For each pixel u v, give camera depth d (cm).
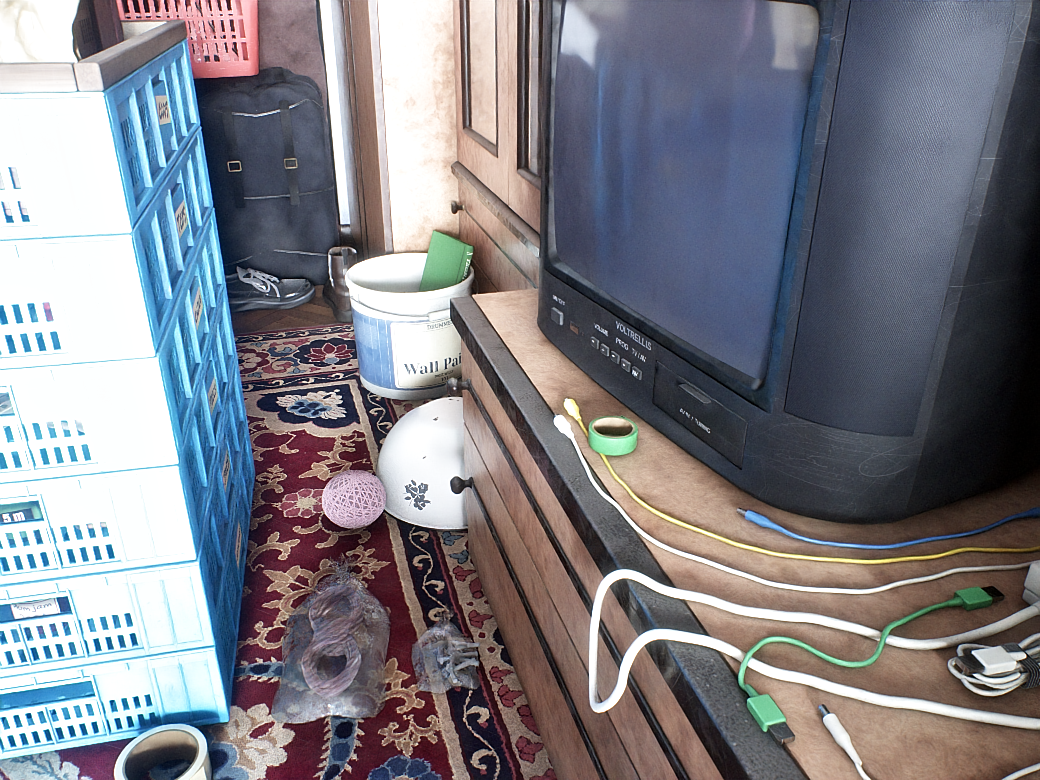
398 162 200.6
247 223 243.4
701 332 79.0
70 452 93.3
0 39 80.4
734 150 69.6
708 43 70.3
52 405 86.3
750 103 67.1
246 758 105.1
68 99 74.4
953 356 64.6
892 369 64.7
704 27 70.4
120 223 79.7
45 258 79.6
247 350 214.7
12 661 100.3
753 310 71.7
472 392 119.4
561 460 81.9
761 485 74.7
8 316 81.6
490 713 111.5
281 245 247.9
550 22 92.6
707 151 72.5
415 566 138.4
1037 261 64.3
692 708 57.0
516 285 167.0
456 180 206.4
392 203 204.4
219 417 125.5
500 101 161.9
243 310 239.8
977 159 57.6
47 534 92.4
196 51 240.5
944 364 64.5
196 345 111.3
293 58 253.6
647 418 87.0
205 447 114.3
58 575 94.3
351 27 218.8
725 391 76.6
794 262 65.8
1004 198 59.8
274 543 143.7
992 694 55.1
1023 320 66.6
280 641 123.1
